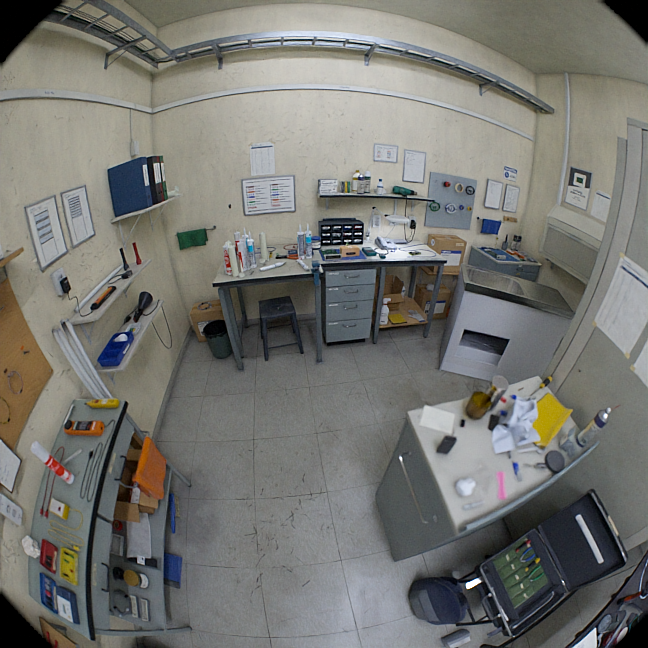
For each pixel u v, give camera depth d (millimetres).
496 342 2370
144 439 945
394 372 2276
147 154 1512
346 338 2463
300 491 1416
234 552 1050
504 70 1443
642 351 444
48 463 433
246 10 940
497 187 2315
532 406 735
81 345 868
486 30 964
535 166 2137
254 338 2649
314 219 2316
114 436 747
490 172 2223
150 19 599
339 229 2317
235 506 1295
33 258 583
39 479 445
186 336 2542
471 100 1721
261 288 2627
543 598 393
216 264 2379
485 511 533
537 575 523
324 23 1166
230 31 1069
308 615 776
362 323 2394
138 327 1325
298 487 1438
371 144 1969
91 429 700
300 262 1943
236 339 2275
